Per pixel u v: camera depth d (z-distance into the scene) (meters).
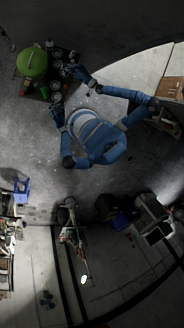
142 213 3.438
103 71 1.514
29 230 3.026
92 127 1.309
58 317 1.146
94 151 1.159
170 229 2.840
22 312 1.006
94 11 0.273
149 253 3.382
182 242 4.109
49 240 2.999
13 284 1.503
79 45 0.665
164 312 1.247
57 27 0.449
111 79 1.620
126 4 0.187
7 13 0.259
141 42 0.409
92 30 0.437
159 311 1.313
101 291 1.957
